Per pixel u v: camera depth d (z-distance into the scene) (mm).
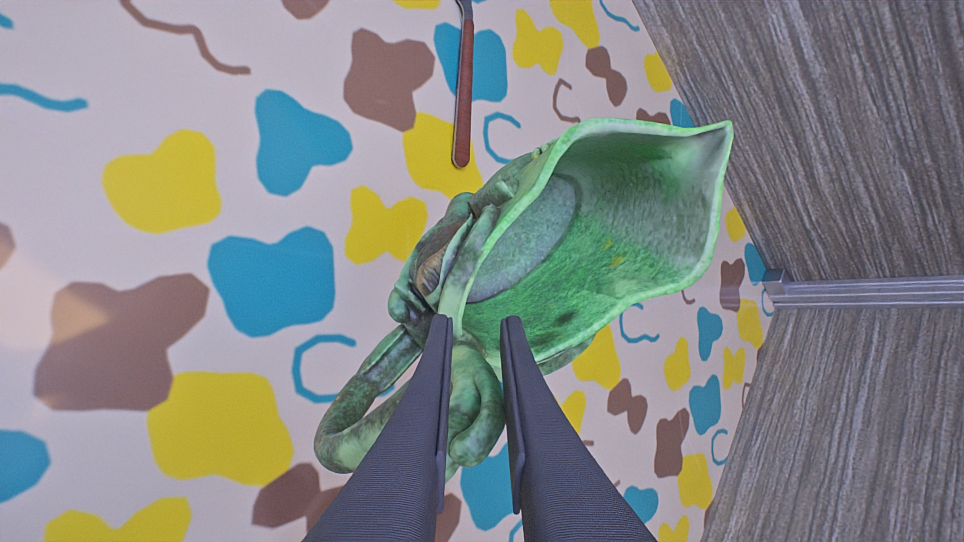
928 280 691
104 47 296
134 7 306
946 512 544
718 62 630
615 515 71
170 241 312
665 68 668
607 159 178
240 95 341
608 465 559
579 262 190
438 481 85
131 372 297
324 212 373
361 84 396
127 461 293
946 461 573
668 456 631
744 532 643
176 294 312
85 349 284
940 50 514
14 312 266
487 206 151
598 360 556
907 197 635
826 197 687
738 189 745
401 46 420
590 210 198
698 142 144
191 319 317
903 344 684
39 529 269
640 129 132
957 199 608
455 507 432
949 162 583
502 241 205
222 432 325
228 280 331
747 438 721
